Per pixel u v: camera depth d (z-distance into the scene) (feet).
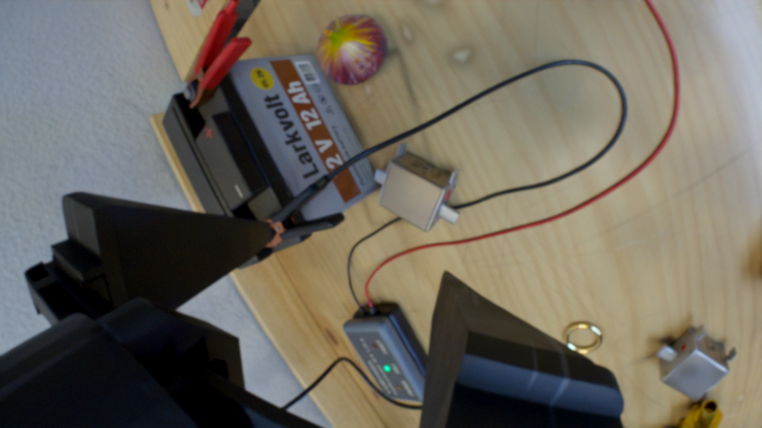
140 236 0.291
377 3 0.759
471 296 0.260
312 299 1.523
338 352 1.605
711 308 0.538
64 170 0.997
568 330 0.800
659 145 0.524
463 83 0.730
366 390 1.621
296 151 0.785
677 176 0.522
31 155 0.893
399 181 0.829
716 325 0.535
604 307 0.729
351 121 0.964
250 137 0.696
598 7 0.493
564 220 0.718
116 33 1.248
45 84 0.961
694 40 0.397
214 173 0.723
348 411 1.551
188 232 0.345
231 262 0.418
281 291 1.507
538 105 0.653
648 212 0.588
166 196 1.302
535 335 0.173
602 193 0.634
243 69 0.734
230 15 0.523
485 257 0.889
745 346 0.474
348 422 1.528
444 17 0.685
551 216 0.734
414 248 1.018
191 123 0.731
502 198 0.792
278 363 1.450
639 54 0.484
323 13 0.859
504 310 0.229
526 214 0.770
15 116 0.844
